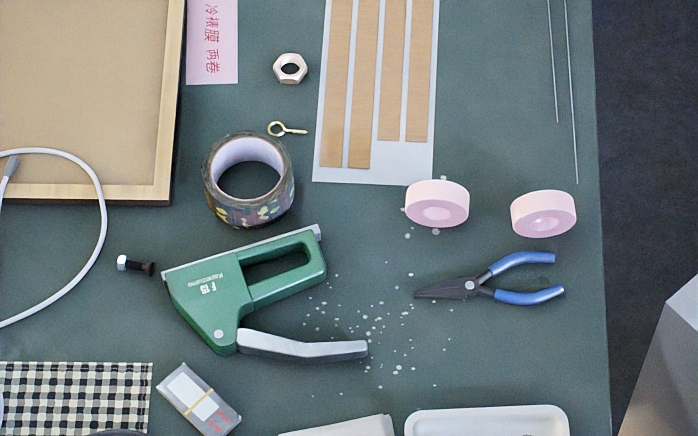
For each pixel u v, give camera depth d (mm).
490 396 1856
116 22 2064
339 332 1893
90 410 1854
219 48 2063
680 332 2031
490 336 1888
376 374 1869
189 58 2057
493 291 1901
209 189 1917
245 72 2048
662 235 2899
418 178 1978
